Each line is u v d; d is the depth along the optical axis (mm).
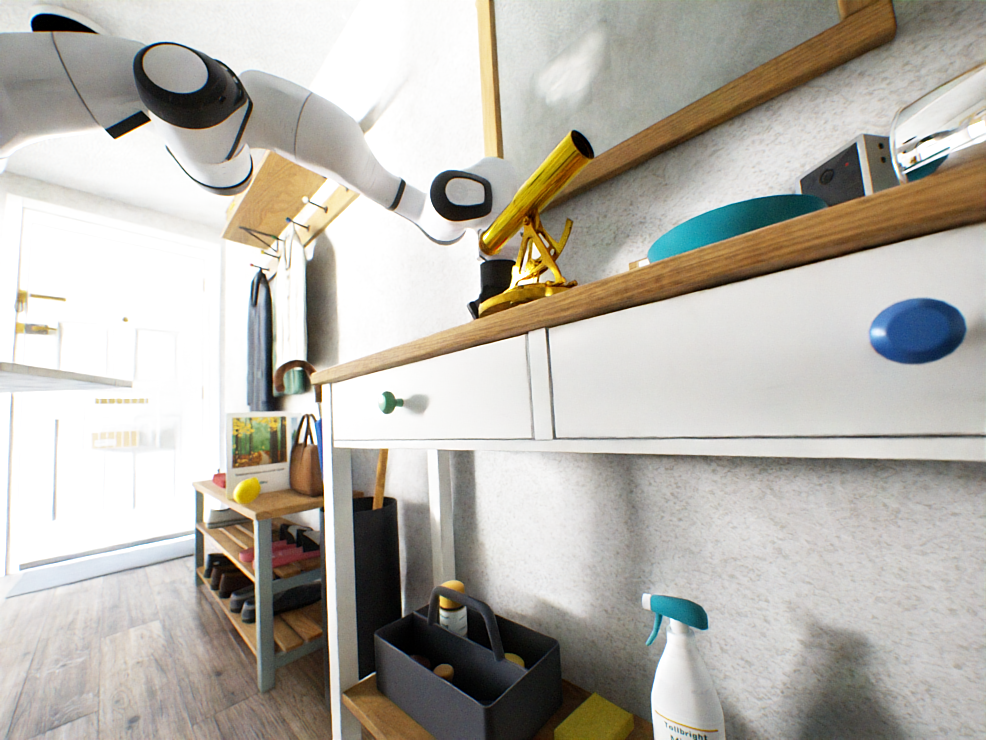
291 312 1476
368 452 1226
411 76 1092
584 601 675
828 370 223
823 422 225
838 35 427
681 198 570
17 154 1905
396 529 976
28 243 2058
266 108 532
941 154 223
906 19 405
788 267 241
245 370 2328
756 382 249
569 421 348
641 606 604
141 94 442
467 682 643
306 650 1048
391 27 1180
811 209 277
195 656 1125
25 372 413
